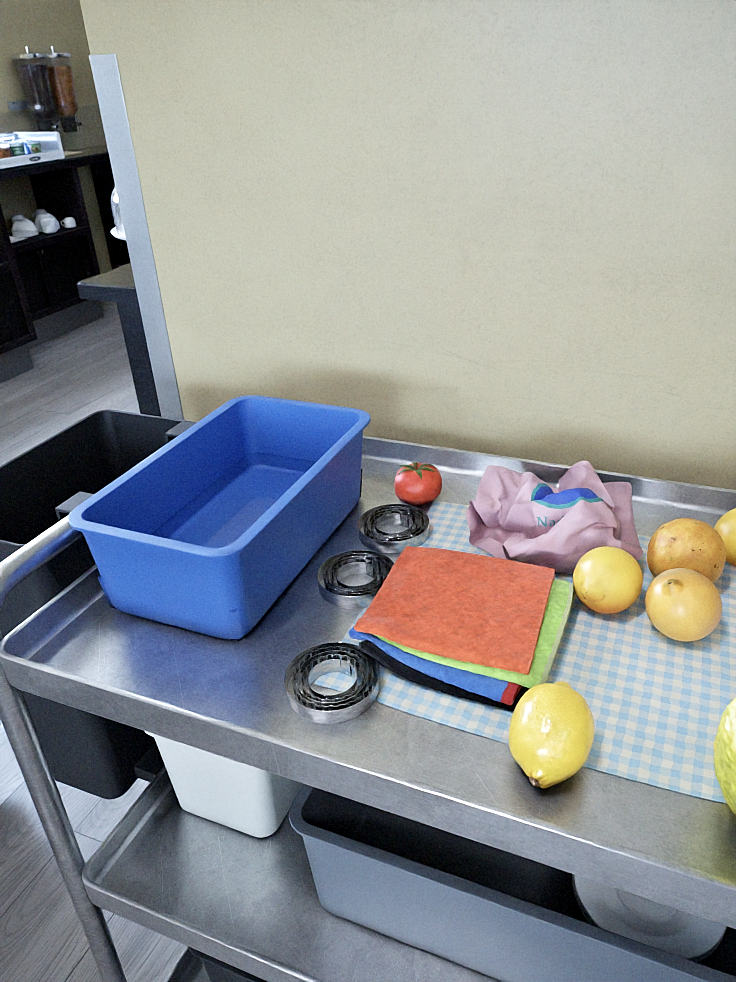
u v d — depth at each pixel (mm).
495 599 689
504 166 836
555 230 847
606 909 772
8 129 4191
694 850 506
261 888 834
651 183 789
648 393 893
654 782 552
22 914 1399
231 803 863
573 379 920
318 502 791
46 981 1296
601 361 896
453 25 790
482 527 835
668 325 848
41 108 4194
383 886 729
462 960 744
